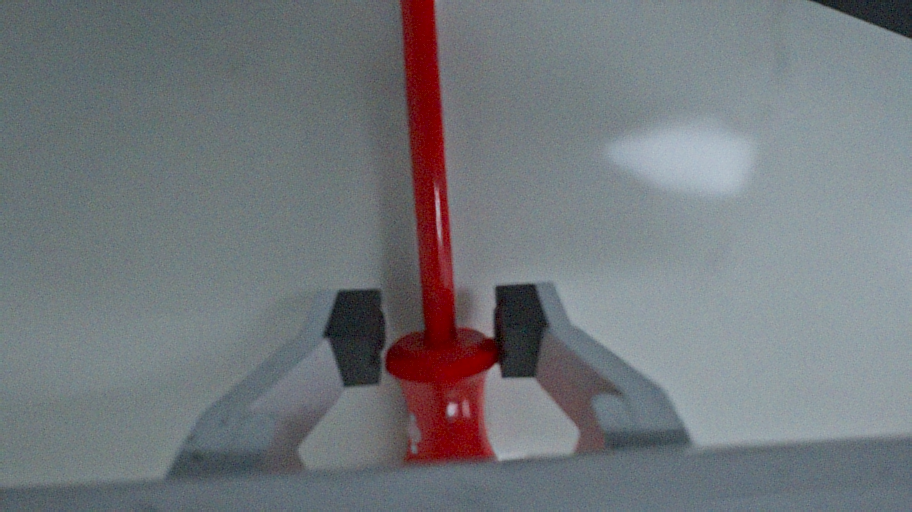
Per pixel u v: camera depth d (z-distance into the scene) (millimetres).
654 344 119
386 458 115
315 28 102
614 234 114
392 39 103
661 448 51
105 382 106
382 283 110
